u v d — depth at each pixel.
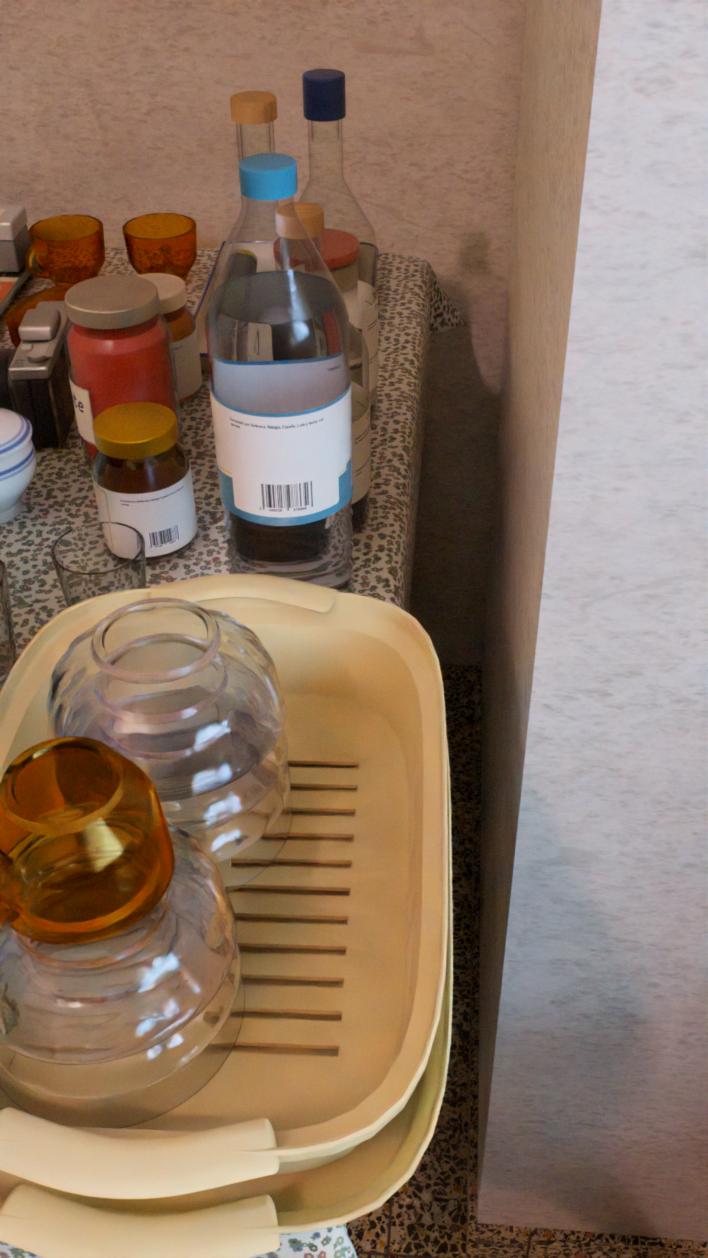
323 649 0.762
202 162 1.414
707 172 0.553
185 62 1.347
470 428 1.602
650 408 0.630
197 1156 0.472
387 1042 0.584
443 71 1.330
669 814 0.815
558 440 0.646
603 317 0.601
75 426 1.086
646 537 0.679
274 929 0.637
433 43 1.313
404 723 0.734
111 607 0.762
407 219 1.435
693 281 0.586
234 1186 0.540
